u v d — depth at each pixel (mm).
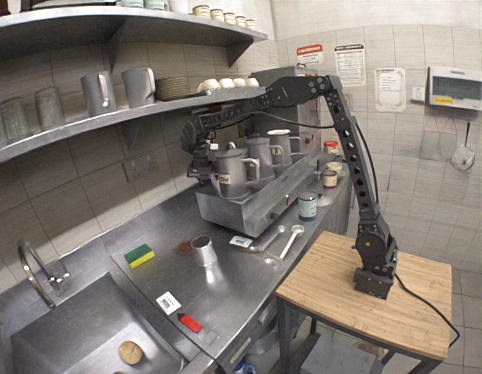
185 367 355
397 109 1184
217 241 778
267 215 775
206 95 806
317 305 463
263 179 960
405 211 1397
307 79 380
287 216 878
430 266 476
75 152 603
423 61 952
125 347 571
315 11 1211
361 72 1228
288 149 1088
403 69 1053
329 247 651
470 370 526
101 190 704
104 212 722
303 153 1245
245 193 832
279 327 601
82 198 646
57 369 427
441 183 1156
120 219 782
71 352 496
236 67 1191
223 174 793
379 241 405
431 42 865
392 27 973
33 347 378
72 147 592
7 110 381
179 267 662
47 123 504
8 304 388
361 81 1255
